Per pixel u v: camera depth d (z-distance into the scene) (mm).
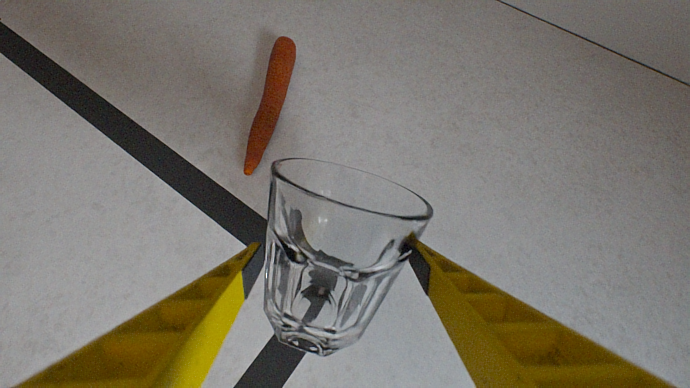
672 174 272
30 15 321
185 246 222
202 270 215
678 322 216
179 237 225
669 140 289
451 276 102
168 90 286
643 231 246
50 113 267
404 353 199
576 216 249
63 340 192
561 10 342
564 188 260
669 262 235
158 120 270
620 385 59
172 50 309
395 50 325
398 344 201
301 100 288
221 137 265
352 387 189
